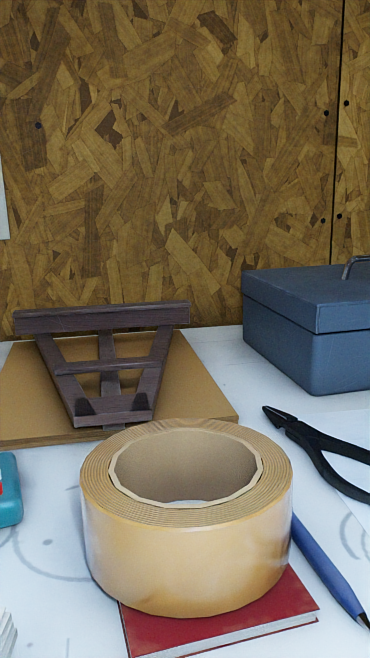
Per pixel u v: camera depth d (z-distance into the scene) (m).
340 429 0.429
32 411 0.461
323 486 0.351
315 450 0.377
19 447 0.411
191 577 0.230
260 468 0.269
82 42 0.644
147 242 0.724
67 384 0.462
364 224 0.770
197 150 0.702
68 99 0.659
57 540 0.305
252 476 0.289
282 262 0.765
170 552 0.227
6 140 0.660
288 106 0.706
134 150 0.688
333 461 0.381
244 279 0.645
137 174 0.697
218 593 0.235
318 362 0.484
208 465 0.317
